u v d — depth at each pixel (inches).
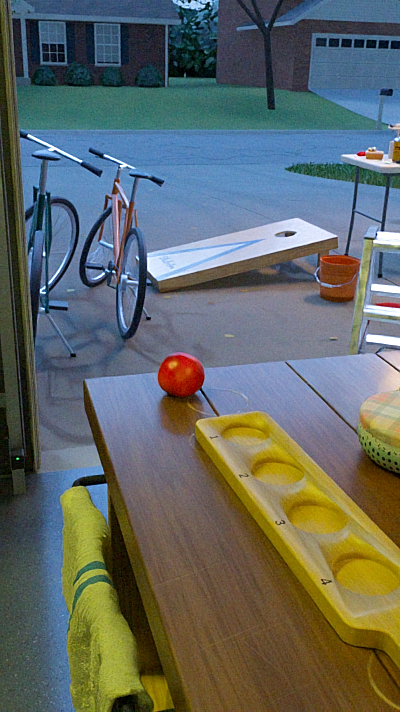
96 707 25.23
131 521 24.53
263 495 24.93
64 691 62.43
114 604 24.75
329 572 21.20
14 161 80.09
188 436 30.22
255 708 17.50
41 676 63.89
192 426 31.06
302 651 19.24
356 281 168.41
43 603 72.49
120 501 26.09
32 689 62.55
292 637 19.70
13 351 83.33
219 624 20.10
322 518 24.27
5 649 66.72
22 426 93.29
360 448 29.61
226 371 36.74
